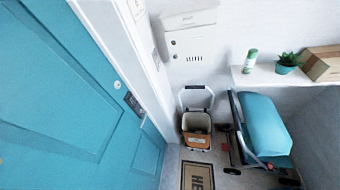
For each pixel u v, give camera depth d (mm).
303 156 1038
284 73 668
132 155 799
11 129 297
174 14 552
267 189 1128
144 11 624
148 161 1052
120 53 563
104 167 566
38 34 350
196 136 1116
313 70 606
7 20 289
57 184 381
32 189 333
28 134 327
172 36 647
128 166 753
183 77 1024
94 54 521
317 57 583
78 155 459
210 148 1368
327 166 842
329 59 559
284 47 685
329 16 545
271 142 628
